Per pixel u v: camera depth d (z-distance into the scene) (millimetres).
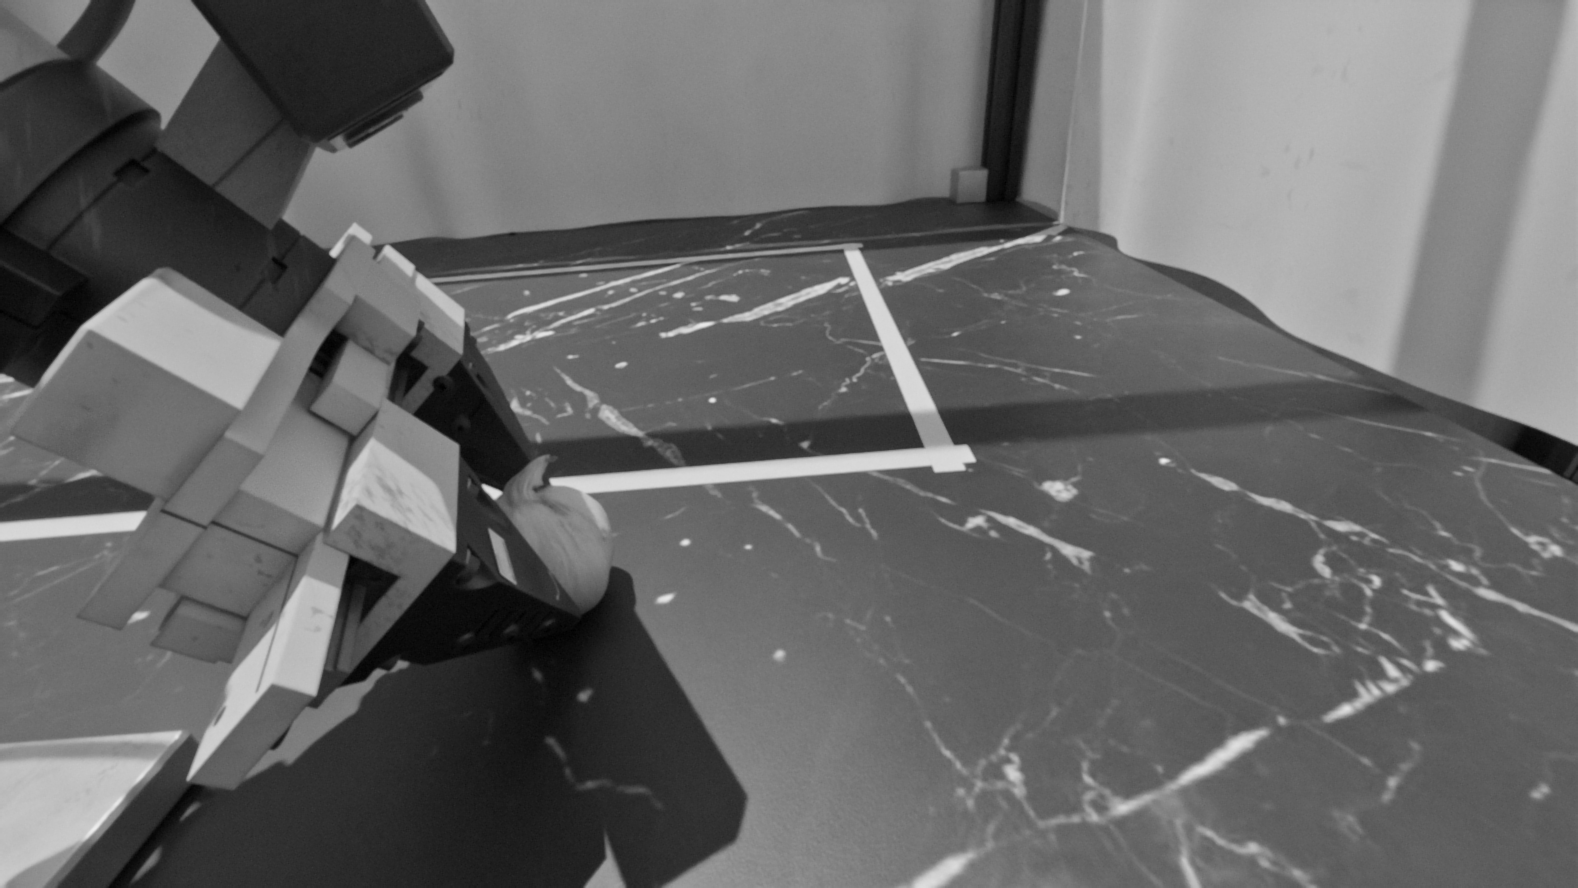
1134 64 543
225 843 157
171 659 212
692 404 351
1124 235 545
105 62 713
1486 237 276
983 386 344
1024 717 171
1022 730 168
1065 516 243
